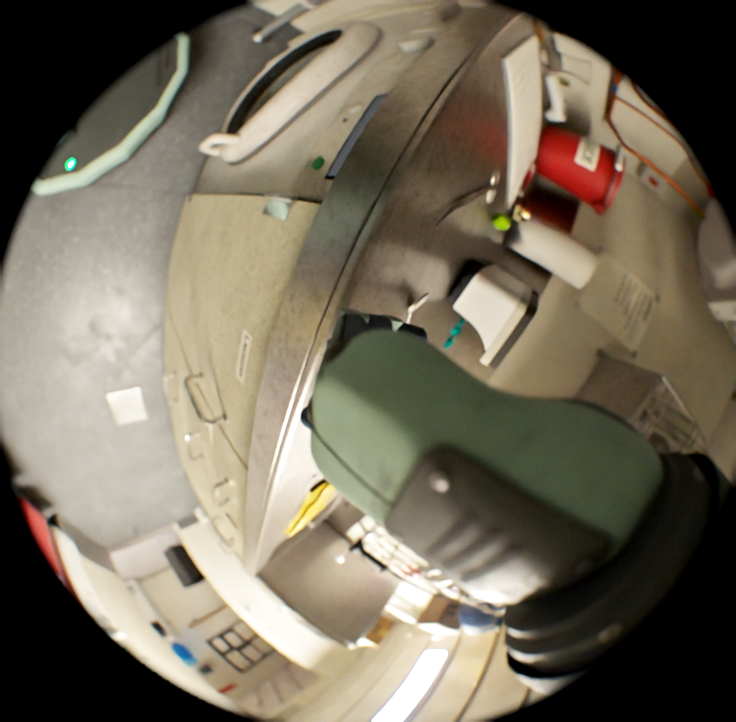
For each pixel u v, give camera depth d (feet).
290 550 2.888
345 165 0.329
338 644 1.508
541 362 1.742
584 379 1.514
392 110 0.255
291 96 0.487
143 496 2.654
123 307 1.531
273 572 2.369
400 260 0.494
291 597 2.077
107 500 1.714
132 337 1.799
